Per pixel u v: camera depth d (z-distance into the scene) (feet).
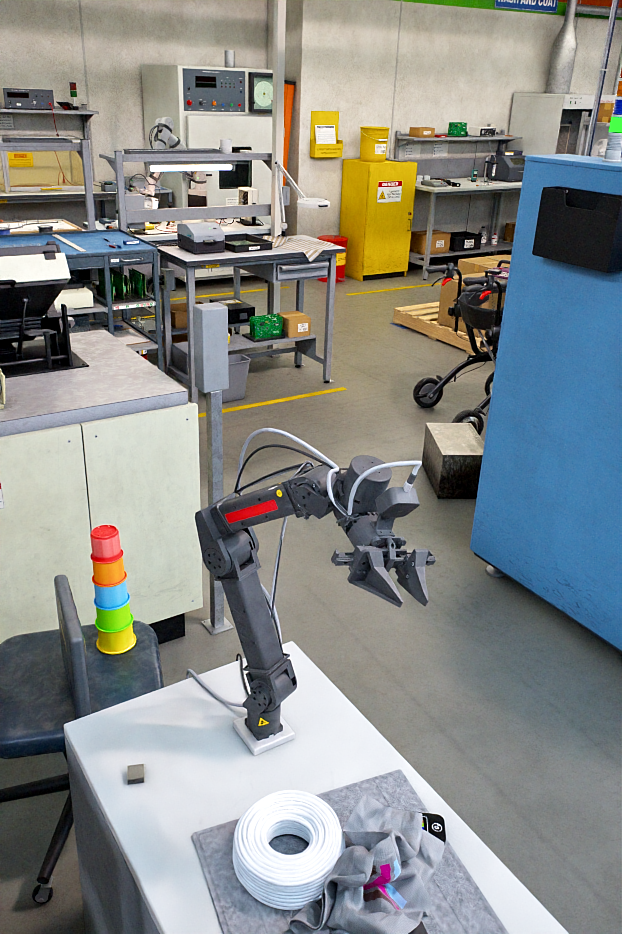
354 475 3.768
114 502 8.321
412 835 4.173
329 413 16.402
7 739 6.105
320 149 25.930
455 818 4.476
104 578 6.694
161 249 15.855
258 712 4.752
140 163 25.516
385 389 17.803
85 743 4.873
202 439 15.001
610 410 8.769
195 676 5.412
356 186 26.494
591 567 9.441
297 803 4.267
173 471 8.557
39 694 6.522
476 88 28.622
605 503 9.080
